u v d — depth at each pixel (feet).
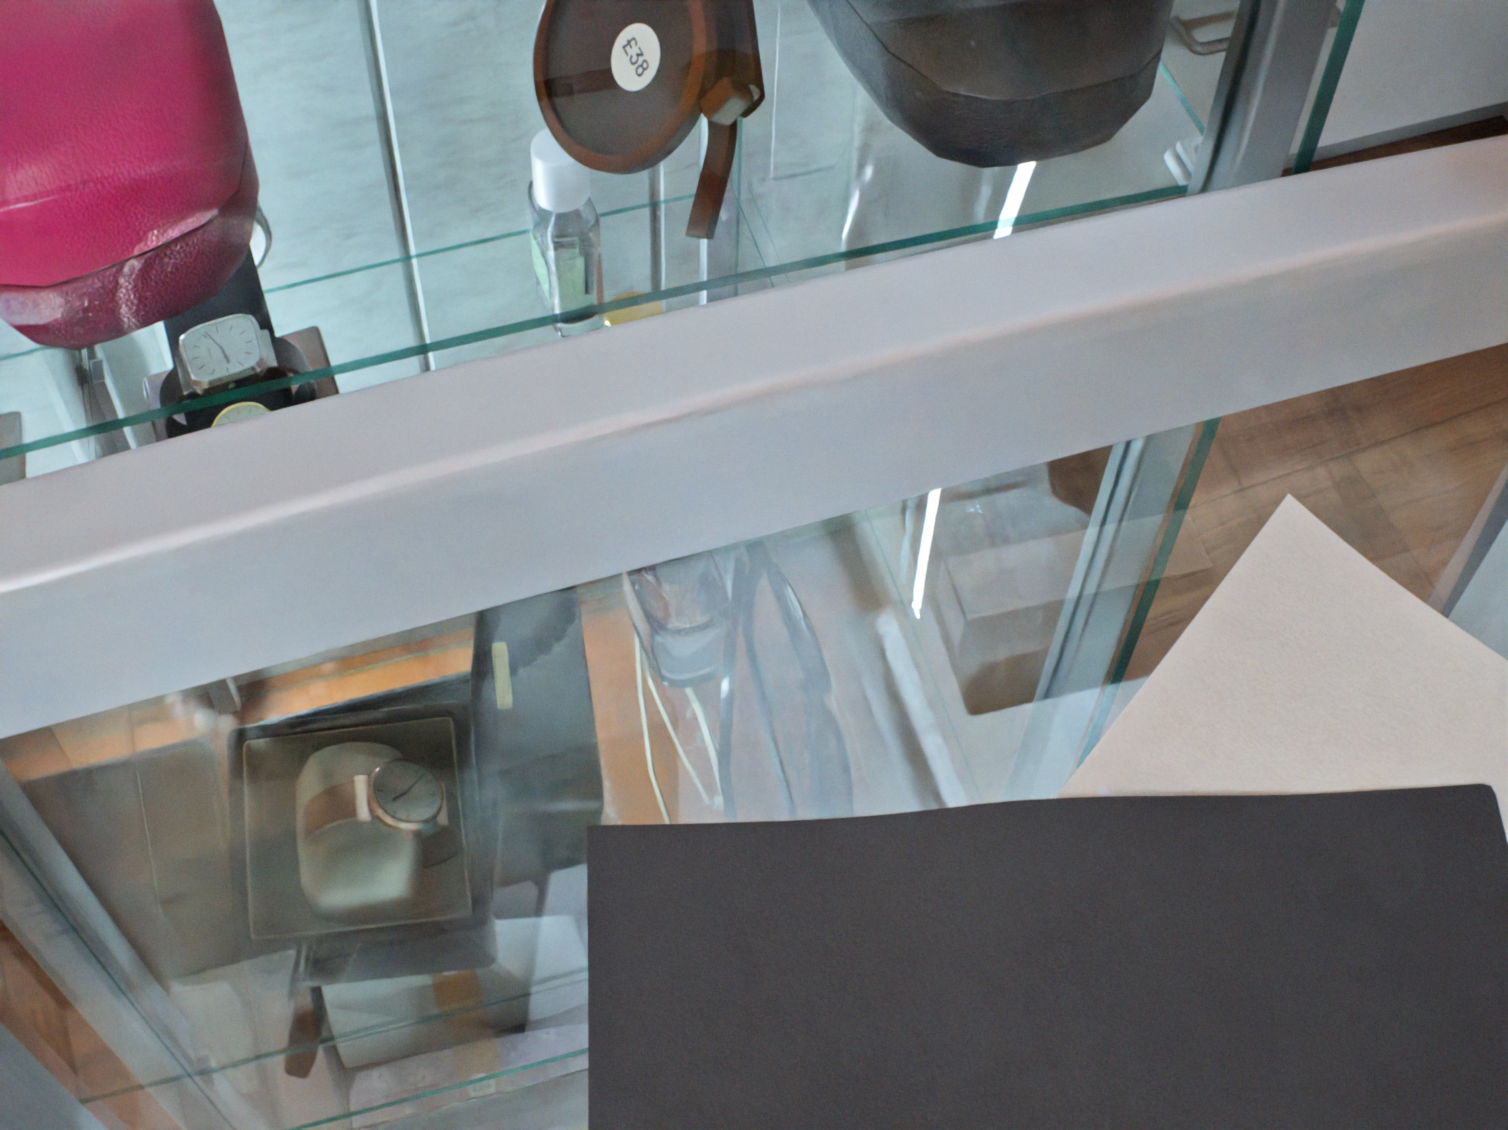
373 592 1.017
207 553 0.940
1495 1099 0.775
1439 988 0.806
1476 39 4.650
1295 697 0.886
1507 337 1.186
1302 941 0.818
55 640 0.956
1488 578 1.690
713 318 1.007
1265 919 0.823
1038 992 0.801
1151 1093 0.780
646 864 0.839
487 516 0.993
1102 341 1.040
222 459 0.953
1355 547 4.492
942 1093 0.776
